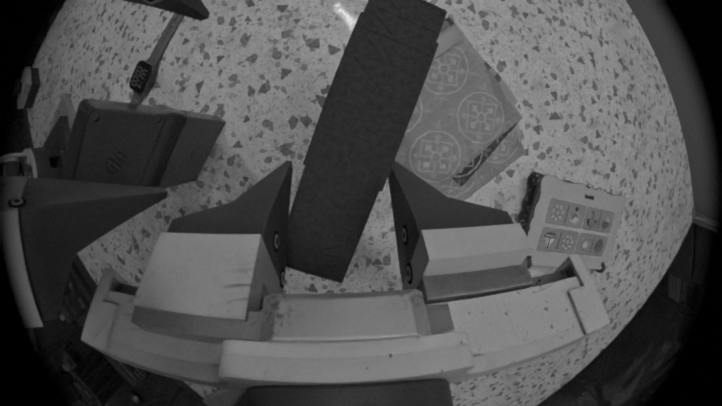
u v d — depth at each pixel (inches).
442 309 2.54
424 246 3.11
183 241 2.93
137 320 2.14
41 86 10.00
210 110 10.59
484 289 3.04
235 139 10.80
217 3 9.69
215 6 9.71
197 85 10.39
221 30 9.94
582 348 12.79
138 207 2.98
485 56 10.02
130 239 11.77
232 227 3.27
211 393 13.69
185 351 2.32
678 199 10.85
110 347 2.07
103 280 2.67
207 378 2.14
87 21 9.38
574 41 9.63
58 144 9.66
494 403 13.49
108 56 9.97
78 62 9.91
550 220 10.10
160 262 2.67
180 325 2.22
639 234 11.32
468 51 9.04
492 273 3.21
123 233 11.73
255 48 10.12
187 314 2.29
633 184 10.79
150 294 2.35
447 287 3.08
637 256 11.59
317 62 10.22
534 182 10.51
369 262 11.64
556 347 2.41
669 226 11.22
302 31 9.99
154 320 2.19
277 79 10.36
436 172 10.45
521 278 3.13
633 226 11.23
